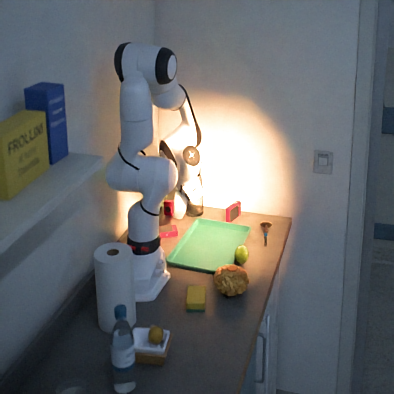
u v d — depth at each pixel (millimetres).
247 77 2360
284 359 2639
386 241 3881
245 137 2427
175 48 2421
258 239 2251
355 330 2585
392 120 3651
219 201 2536
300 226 2453
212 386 1518
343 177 2344
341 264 2440
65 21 1716
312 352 2586
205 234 2283
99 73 1955
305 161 2375
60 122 1471
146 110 1796
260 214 2450
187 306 1816
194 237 2261
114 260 1674
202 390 1504
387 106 3660
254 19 2292
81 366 1588
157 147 2546
